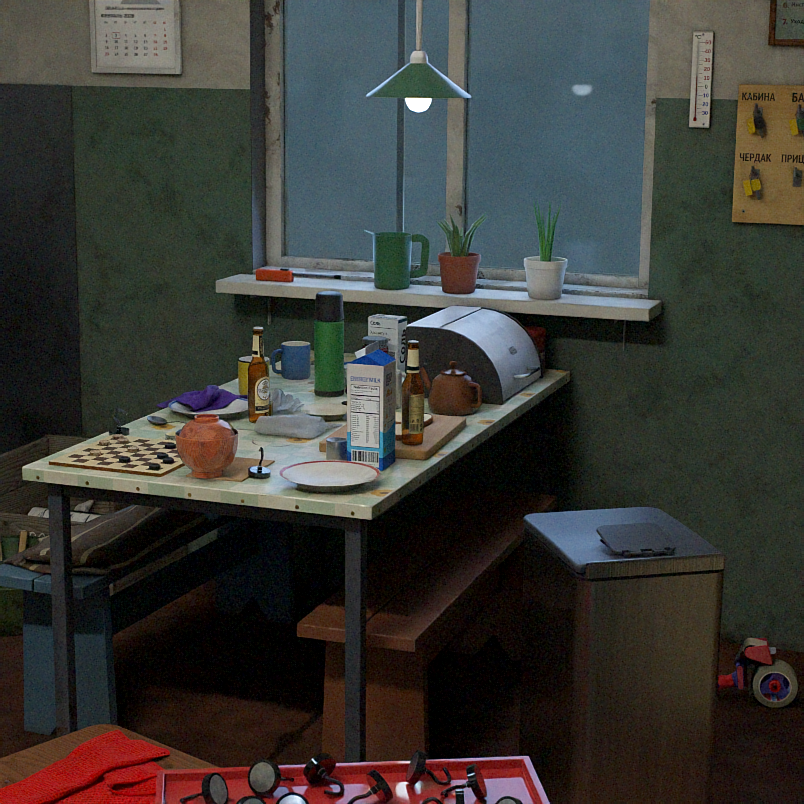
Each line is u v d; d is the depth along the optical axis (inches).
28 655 157.26
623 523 134.17
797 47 169.89
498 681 172.70
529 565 135.13
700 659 126.96
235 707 165.29
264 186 197.76
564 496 188.16
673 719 127.47
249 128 193.02
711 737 128.77
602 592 123.79
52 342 207.79
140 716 162.86
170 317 201.49
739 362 178.23
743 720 163.35
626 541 127.37
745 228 175.26
